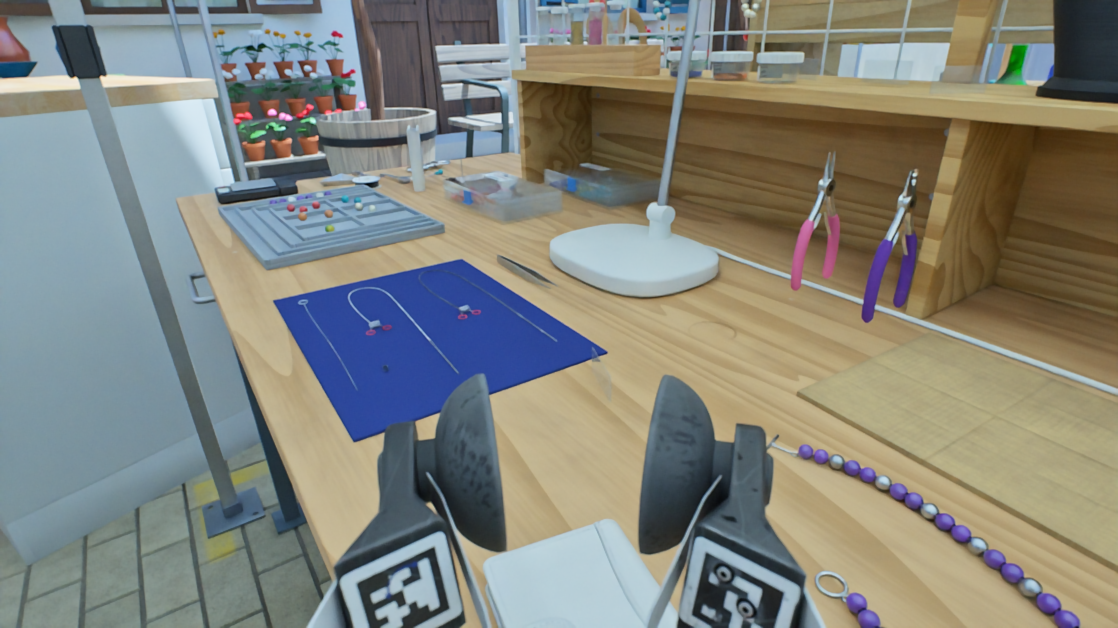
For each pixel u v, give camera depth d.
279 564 1.280
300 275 0.715
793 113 0.793
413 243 0.817
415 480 0.120
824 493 0.362
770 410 0.442
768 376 0.485
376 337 0.556
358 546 0.100
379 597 0.102
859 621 0.277
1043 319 0.569
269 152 4.258
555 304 0.623
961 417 0.422
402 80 4.757
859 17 0.805
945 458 0.382
